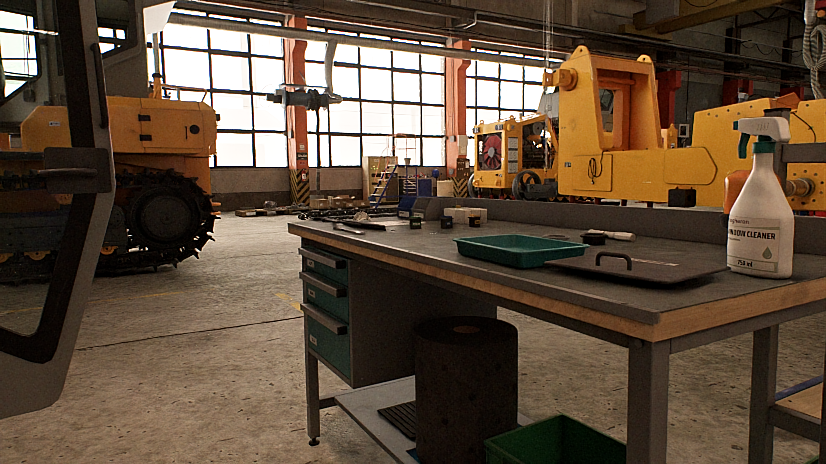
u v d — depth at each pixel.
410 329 1.768
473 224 1.790
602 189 6.504
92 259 1.452
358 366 1.682
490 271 0.985
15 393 1.369
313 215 12.552
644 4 24.973
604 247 1.282
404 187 18.514
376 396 2.137
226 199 16.229
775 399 1.368
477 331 1.647
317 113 15.653
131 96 6.100
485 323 1.729
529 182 13.415
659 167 5.842
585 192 6.759
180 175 6.546
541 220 1.832
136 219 5.944
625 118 7.486
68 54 1.385
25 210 5.805
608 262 0.953
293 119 16.402
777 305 0.842
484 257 1.105
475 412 1.531
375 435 1.819
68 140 5.443
